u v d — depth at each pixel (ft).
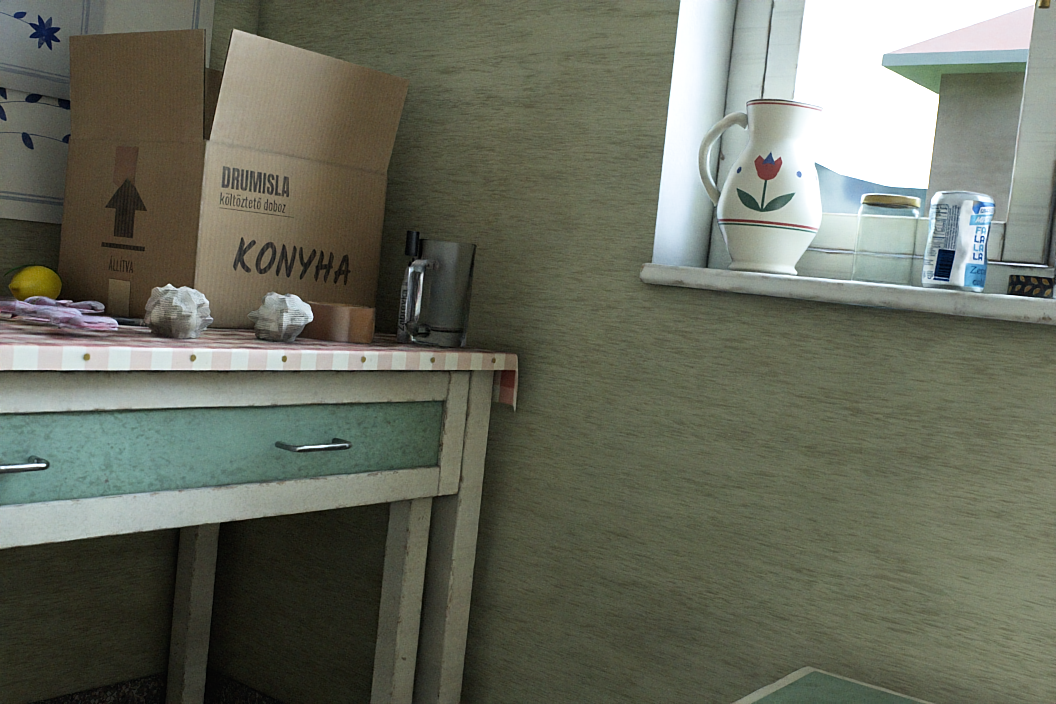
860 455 4.682
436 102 6.135
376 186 5.925
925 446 4.522
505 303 5.824
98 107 5.477
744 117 5.134
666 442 5.238
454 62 6.062
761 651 4.934
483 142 5.931
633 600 5.331
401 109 5.912
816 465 4.796
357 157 5.780
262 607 6.929
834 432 4.751
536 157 5.720
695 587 5.134
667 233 5.374
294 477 4.804
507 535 5.791
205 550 6.897
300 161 5.500
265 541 6.922
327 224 5.682
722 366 5.071
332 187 5.679
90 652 6.678
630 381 5.361
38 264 6.164
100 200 5.469
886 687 4.601
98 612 6.687
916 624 4.532
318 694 6.617
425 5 6.196
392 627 5.495
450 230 6.059
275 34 6.944
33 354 3.737
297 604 6.739
